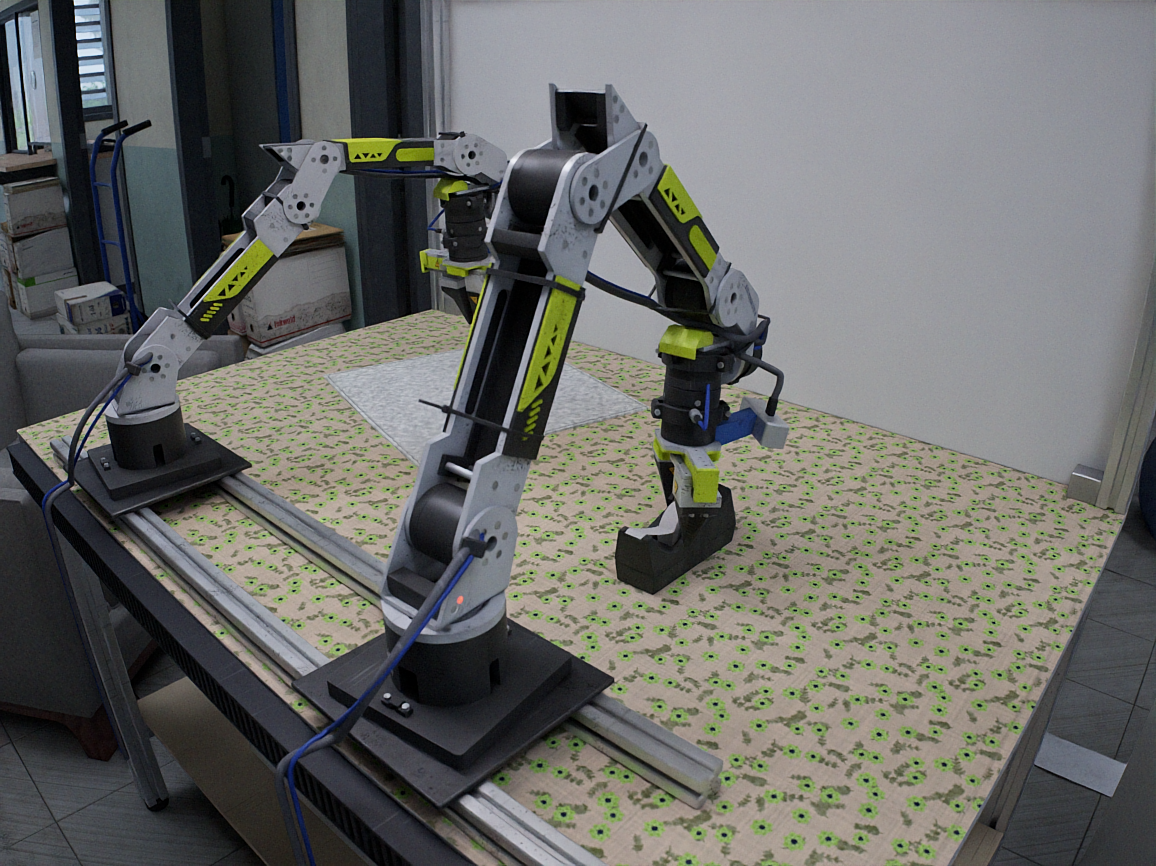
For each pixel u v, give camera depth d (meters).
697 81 1.268
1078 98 0.925
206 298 0.971
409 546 0.642
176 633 0.777
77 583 1.289
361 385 1.374
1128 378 0.950
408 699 0.632
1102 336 0.992
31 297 4.632
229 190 3.879
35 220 4.543
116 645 1.370
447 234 1.190
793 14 1.132
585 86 1.410
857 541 0.950
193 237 3.537
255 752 1.367
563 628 0.802
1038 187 0.992
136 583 0.851
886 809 0.593
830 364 1.267
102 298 3.526
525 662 0.676
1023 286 1.042
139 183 3.819
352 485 1.062
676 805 0.603
